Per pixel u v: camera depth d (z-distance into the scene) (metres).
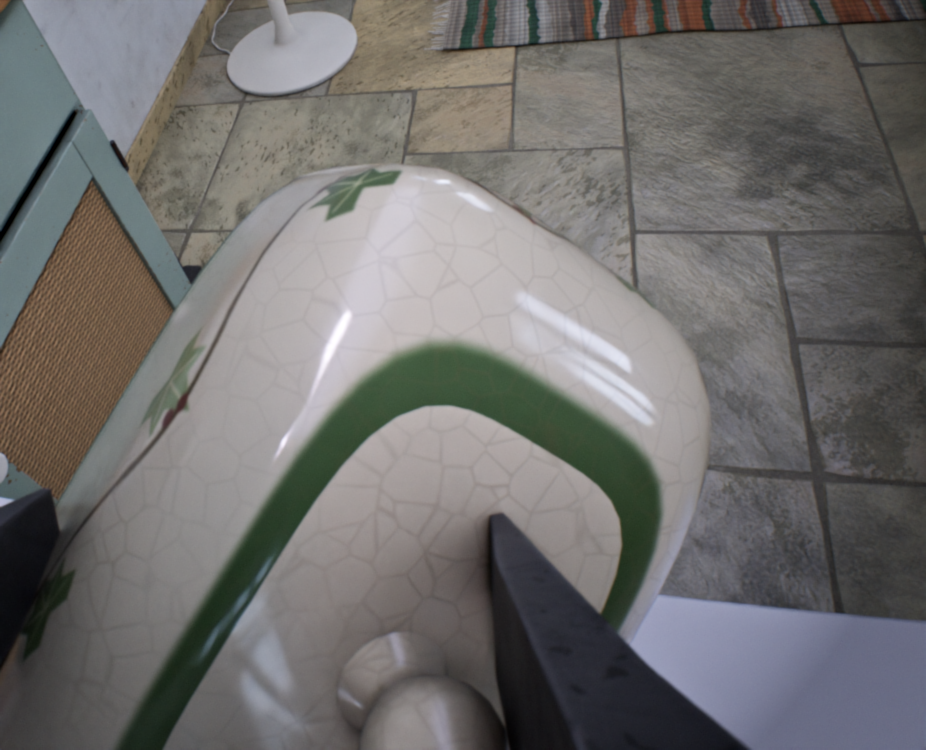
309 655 0.099
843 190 1.298
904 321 1.111
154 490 0.102
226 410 0.101
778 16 1.628
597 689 0.063
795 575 0.944
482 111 1.724
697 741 0.056
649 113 1.564
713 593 0.963
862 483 0.988
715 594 0.962
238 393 0.101
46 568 0.119
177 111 2.097
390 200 0.107
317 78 1.970
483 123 1.697
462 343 0.100
